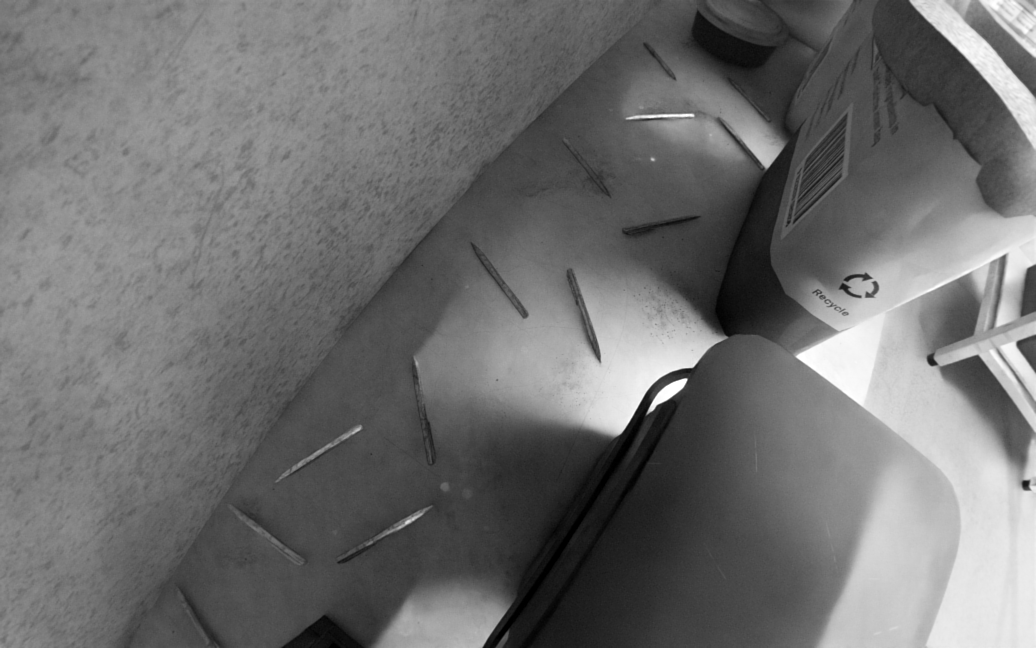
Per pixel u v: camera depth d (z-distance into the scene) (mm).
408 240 516
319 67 250
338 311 465
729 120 526
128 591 331
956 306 658
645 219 463
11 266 137
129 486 285
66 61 115
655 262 444
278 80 229
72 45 113
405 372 403
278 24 201
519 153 493
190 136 199
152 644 303
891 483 147
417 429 385
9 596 186
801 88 487
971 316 651
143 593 357
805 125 354
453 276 436
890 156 175
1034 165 105
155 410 282
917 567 133
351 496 364
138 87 154
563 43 536
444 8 310
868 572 134
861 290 243
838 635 126
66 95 124
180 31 155
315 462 373
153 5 134
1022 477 532
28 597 205
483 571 344
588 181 479
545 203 468
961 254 168
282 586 334
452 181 523
